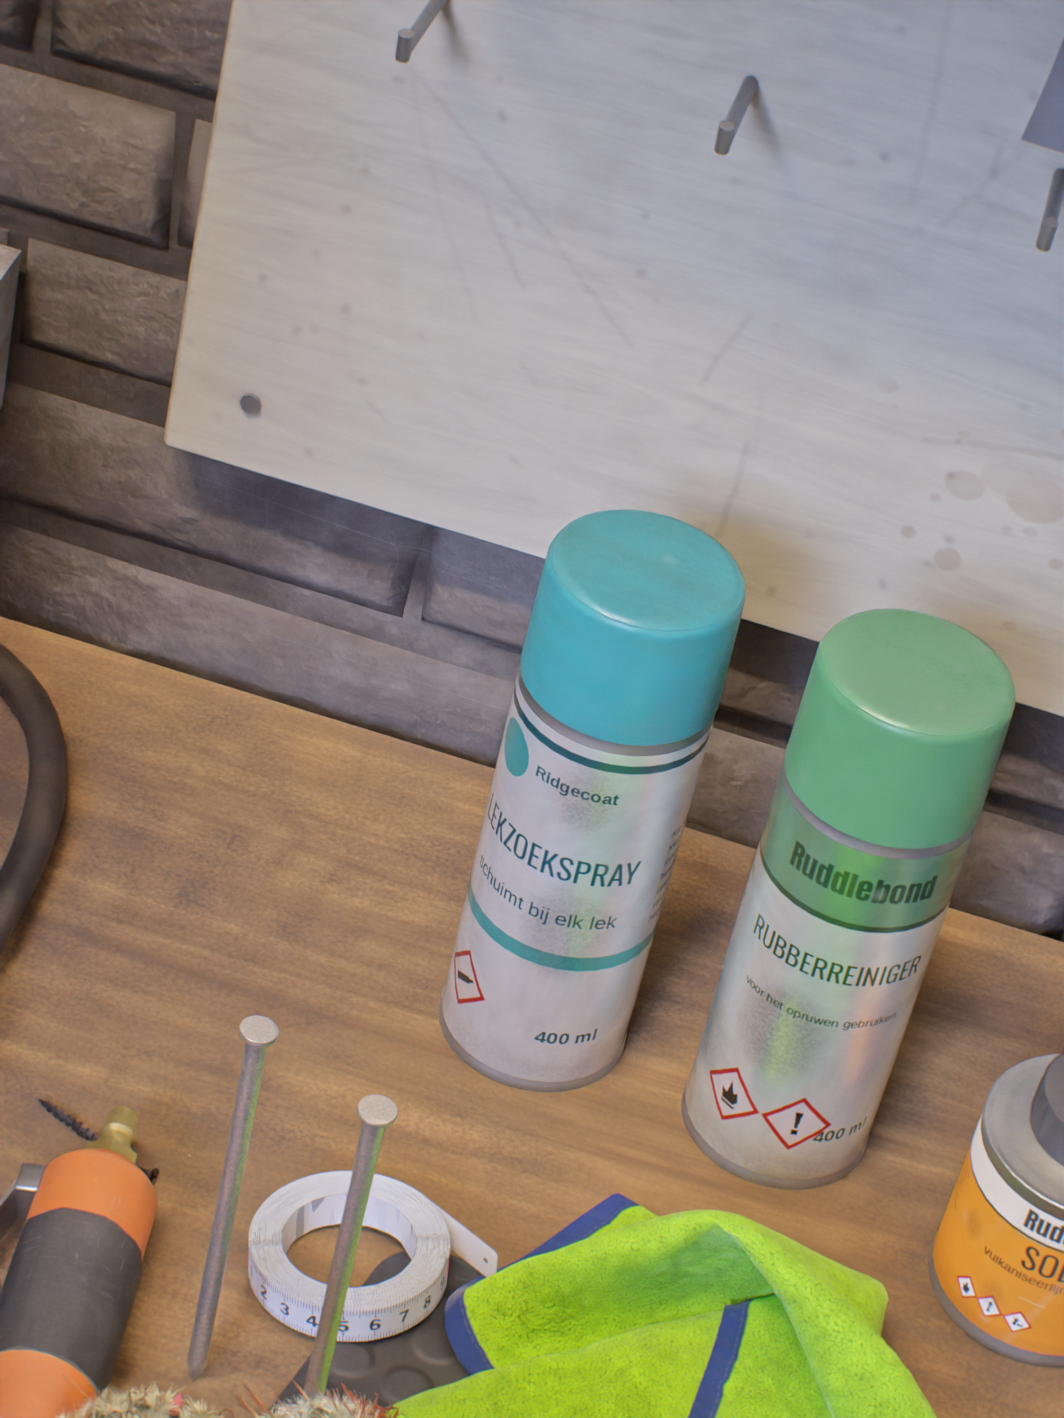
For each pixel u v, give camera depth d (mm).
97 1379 1079
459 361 1275
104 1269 1104
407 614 1371
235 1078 1229
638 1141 1241
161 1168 1191
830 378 1243
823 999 1183
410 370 1282
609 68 1196
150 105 1273
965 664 1145
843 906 1159
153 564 1387
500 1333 1145
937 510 1263
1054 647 1284
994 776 1345
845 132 1188
